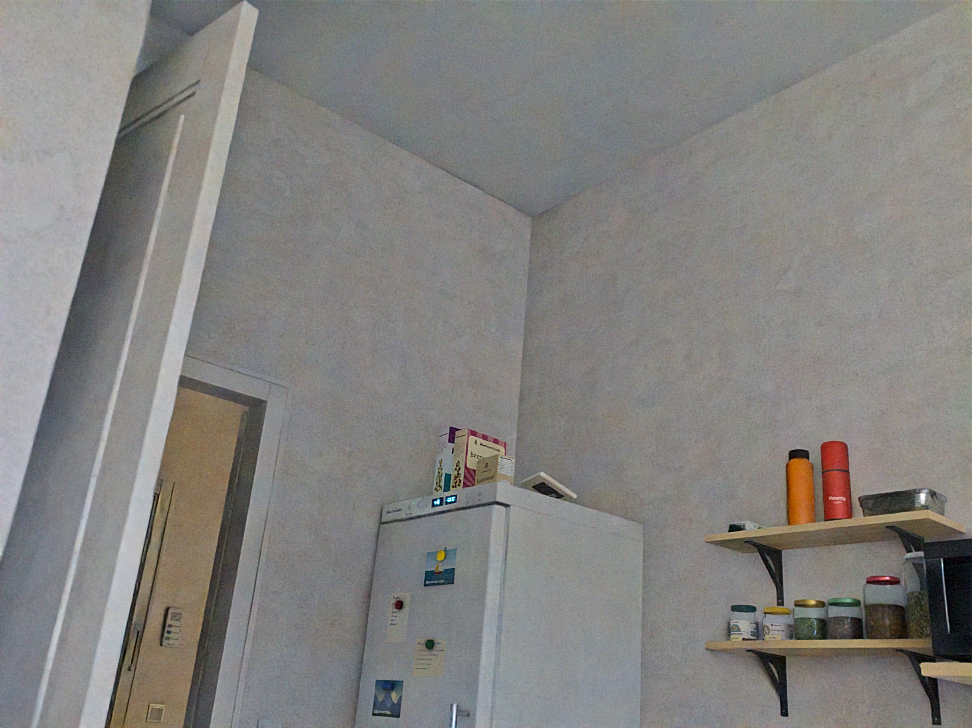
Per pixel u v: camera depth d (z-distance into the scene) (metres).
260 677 2.868
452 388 3.653
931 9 2.847
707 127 3.483
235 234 3.175
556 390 3.709
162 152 1.346
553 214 4.080
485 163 3.828
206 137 1.256
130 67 1.147
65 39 1.100
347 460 3.258
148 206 1.314
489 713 2.494
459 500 2.819
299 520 3.081
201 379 2.953
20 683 1.093
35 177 1.039
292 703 2.916
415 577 2.865
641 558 3.038
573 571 2.822
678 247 3.420
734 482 2.915
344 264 3.448
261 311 3.171
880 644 2.210
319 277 3.361
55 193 1.050
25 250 1.013
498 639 2.585
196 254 1.189
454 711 2.458
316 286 3.343
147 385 1.128
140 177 1.367
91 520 1.125
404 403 3.481
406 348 3.548
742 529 2.635
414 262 3.676
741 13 2.928
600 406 3.486
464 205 3.935
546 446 3.655
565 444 3.573
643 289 3.496
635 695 2.872
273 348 3.168
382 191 3.653
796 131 3.149
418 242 3.715
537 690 2.621
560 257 3.949
